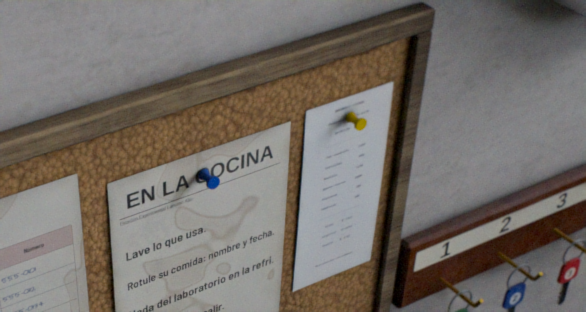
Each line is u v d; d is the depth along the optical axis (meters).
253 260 0.782
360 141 0.769
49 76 0.622
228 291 0.787
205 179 0.702
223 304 0.792
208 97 0.670
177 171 0.697
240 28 0.674
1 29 0.590
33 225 0.661
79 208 0.672
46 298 0.700
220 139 0.702
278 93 0.705
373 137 0.774
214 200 0.728
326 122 0.741
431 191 0.865
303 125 0.733
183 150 0.691
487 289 0.989
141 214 0.702
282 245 0.789
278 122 0.720
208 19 0.657
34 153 0.627
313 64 0.700
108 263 0.713
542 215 0.939
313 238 0.803
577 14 0.833
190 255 0.746
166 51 0.655
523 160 0.905
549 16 0.818
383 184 0.812
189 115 0.677
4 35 0.593
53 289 0.699
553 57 0.848
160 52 0.653
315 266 0.823
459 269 0.922
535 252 0.995
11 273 0.673
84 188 0.667
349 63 0.723
